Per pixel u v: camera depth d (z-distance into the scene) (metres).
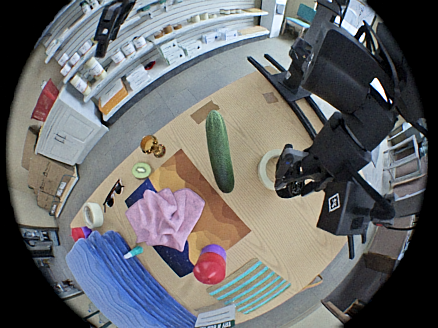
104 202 0.320
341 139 0.085
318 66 0.059
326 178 0.135
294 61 0.285
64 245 0.793
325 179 0.138
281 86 0.381
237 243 0.285
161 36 0.929
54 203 0.888
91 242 0.185
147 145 0.322
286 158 0.146
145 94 1.386
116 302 0.096
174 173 0.348
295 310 0.490
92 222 0.272
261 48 1.545
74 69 0.487
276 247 0.270
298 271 0.231
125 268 0.205
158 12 0.766
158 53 1.298
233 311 0.171
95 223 0.278
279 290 0.214
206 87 1.337
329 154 0.102
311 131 0.334
